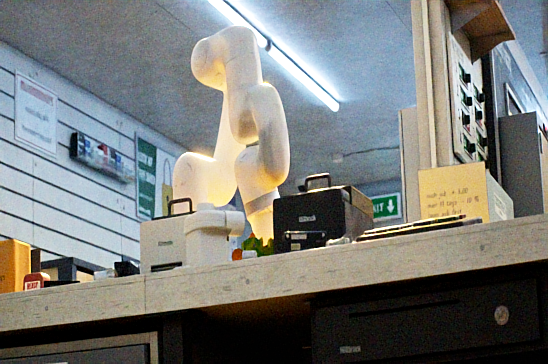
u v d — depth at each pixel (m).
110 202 7.246
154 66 6.783
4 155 6.201
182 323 2.072
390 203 9.350
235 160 2.517
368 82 7.249
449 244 1.878
